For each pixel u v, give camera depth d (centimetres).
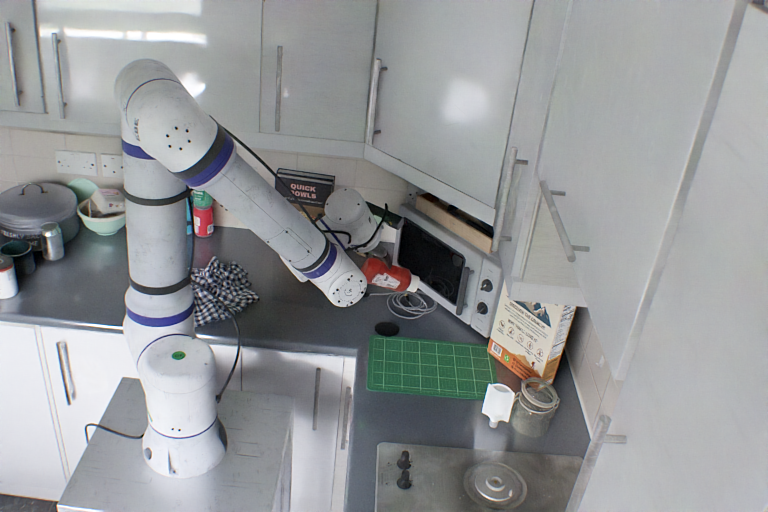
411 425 182.8
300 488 239.6
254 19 190.0
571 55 120.5
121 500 156.3
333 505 243.7
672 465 68.7
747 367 57.2
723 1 66.6
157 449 162.7
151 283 159.1
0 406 223.5
